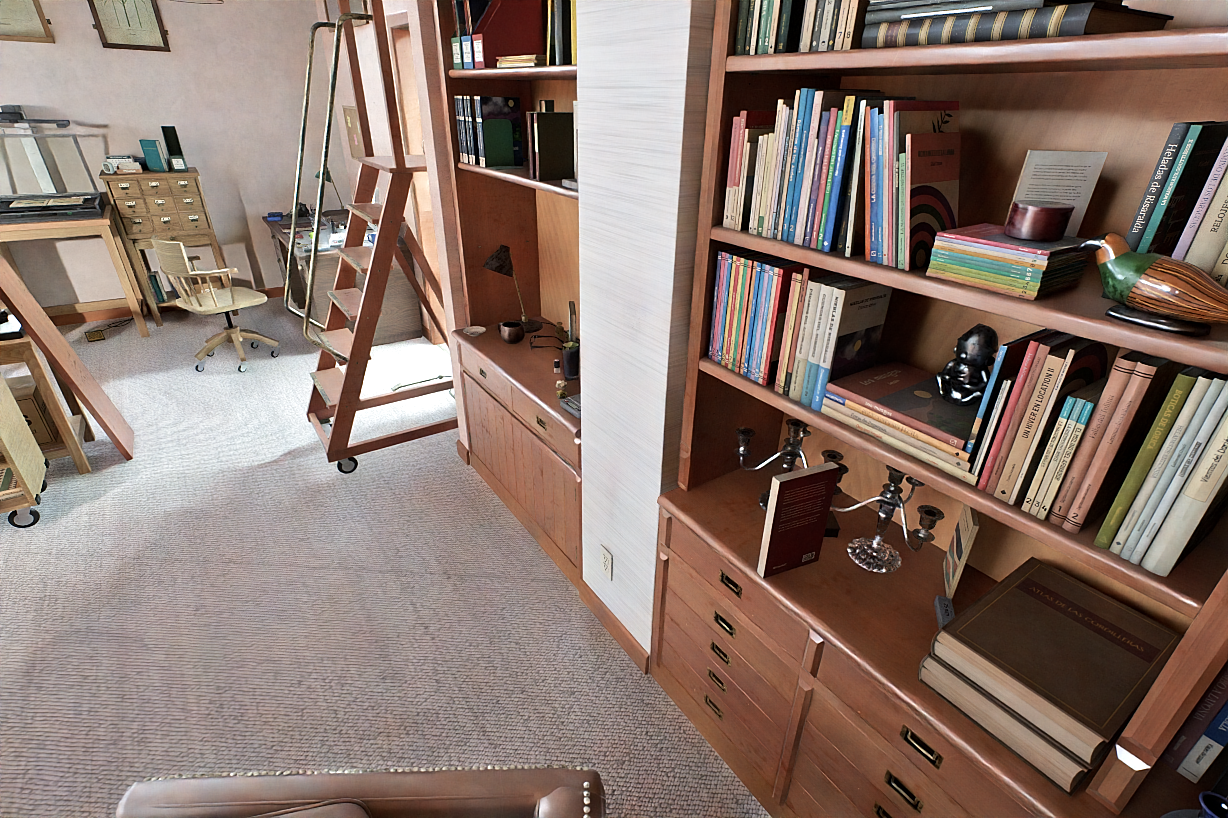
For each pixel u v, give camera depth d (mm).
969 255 966
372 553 2626
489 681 2067
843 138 1091
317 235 2604
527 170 2326
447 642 2209
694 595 1738
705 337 1528
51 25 4358
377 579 2488
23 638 2208
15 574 2491
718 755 1851
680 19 1231
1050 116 1133
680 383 1616
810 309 1246
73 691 2019
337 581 2474
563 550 2477
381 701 1995
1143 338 796
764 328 1365
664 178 1390
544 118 1974
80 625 2262
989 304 939
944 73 1202
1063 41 789
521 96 2604
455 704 1988
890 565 1464
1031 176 1035
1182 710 864
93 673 2080
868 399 1194
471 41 2225
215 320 5194
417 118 4076
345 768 1799
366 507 2914
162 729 1903
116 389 3992
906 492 1584
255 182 5367
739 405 1728
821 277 1256
